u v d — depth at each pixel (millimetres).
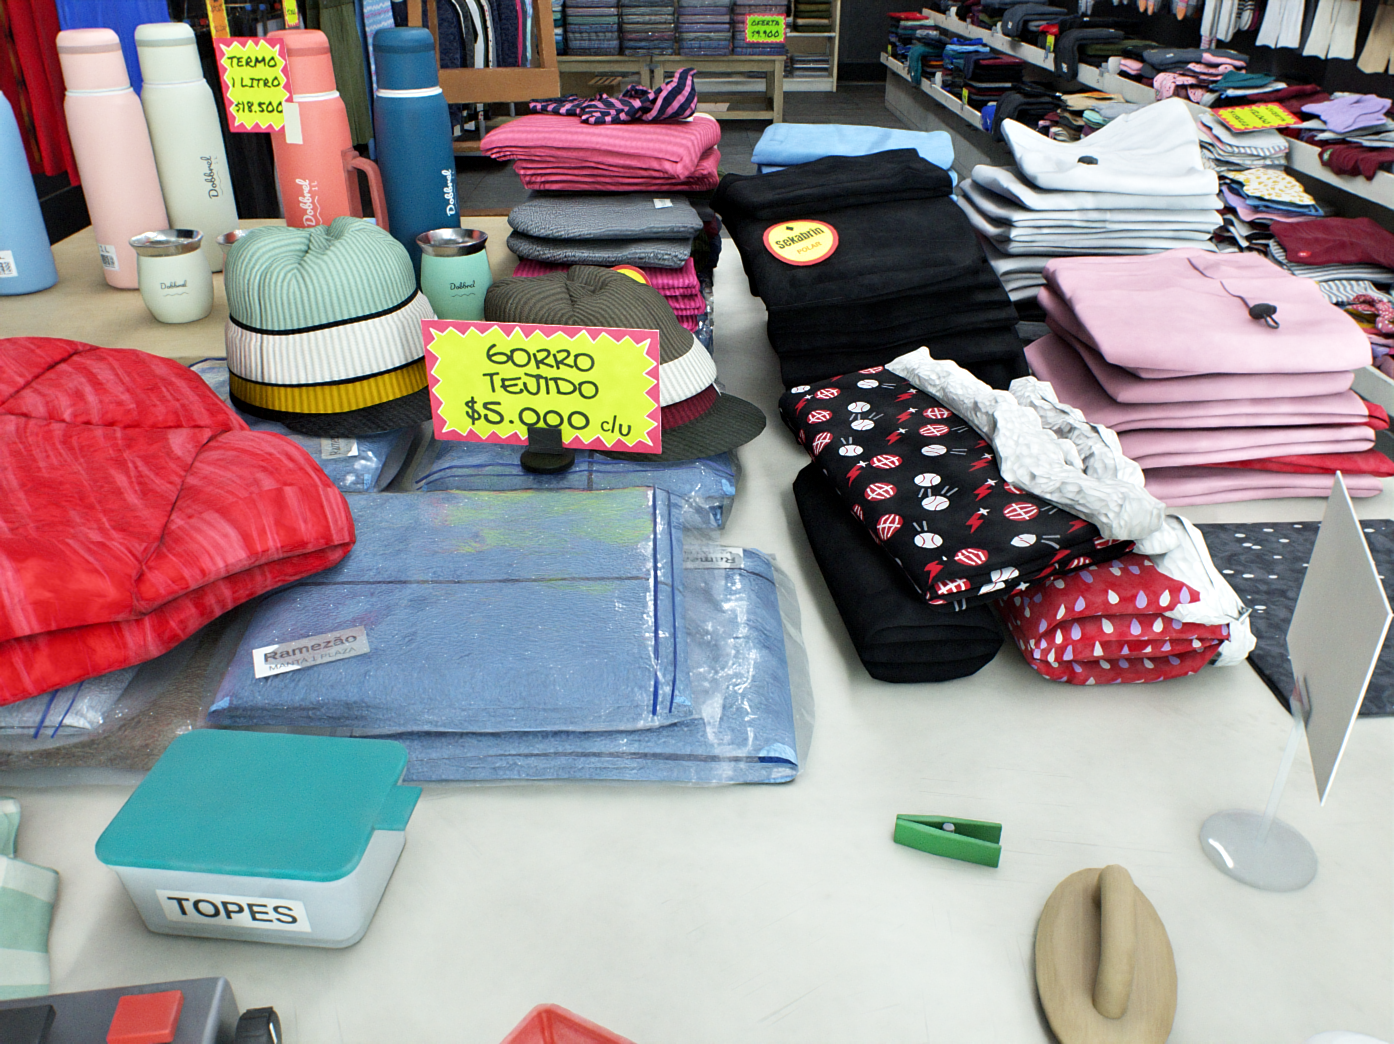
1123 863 629
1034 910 599
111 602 660
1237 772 696
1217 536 945
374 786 590
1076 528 739
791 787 686
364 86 3688
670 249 1230
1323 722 545
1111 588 732
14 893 569
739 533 970
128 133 1401
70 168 1893
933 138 1590
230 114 1312
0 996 538
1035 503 775
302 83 1297
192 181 1485
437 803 674
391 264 1028
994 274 1136
